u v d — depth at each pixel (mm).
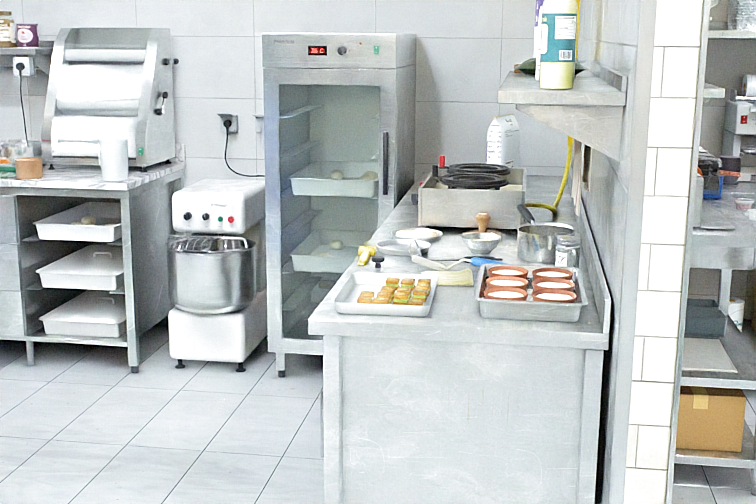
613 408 2170
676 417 2115
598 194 2895
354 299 2521
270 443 3761
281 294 4316
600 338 2254
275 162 4187
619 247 2199
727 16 4381
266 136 4169
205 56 4895
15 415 4021
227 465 3569
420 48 4723
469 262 2927
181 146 4981
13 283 4486
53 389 4315
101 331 4544
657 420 2131
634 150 2014
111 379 4442
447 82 4738
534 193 4210
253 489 3383
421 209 3376
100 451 3682
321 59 4062
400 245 3149
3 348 4866
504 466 2406
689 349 3569
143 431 3868
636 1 2048
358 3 4723
